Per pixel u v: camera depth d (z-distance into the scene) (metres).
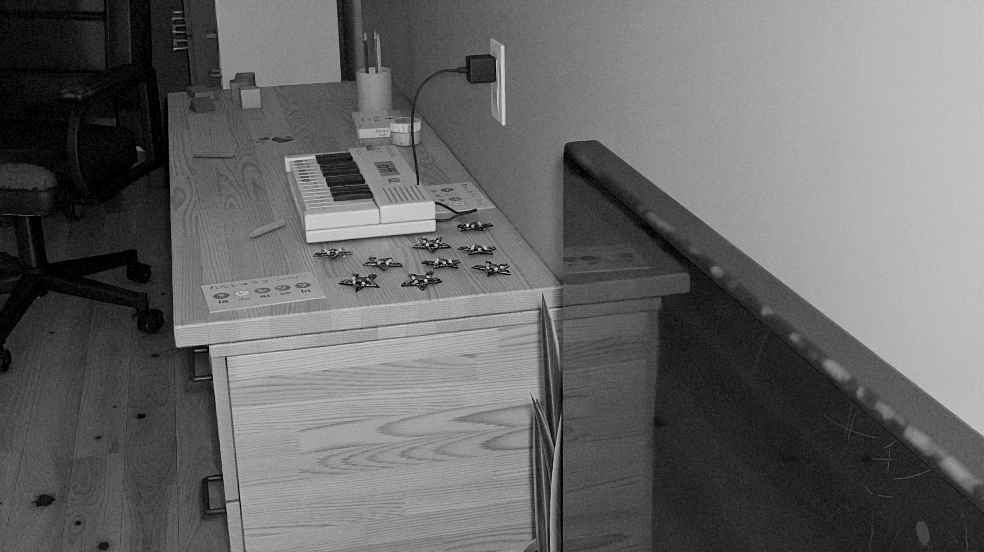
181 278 1.740
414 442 1.712
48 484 2.681
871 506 0.602
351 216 1.855
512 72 1.853
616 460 0.988
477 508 1.769
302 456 1.681
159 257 4.009
